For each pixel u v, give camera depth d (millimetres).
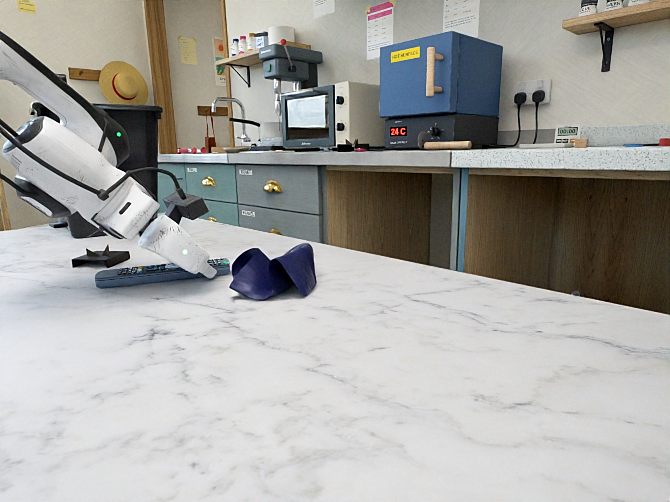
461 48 1284
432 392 377
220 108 4078
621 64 1296
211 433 329
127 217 595
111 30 3382
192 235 1106
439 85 1298
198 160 1917
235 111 2801
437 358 438
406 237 1766
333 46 2105
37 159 531
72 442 322
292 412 353
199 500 266
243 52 2510
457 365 423
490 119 1460
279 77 1993
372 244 1627
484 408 353
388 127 1496
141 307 599
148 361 444
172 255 620
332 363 432
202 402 370
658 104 1249
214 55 3980
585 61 1361
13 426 342
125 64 3466
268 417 347
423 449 307
